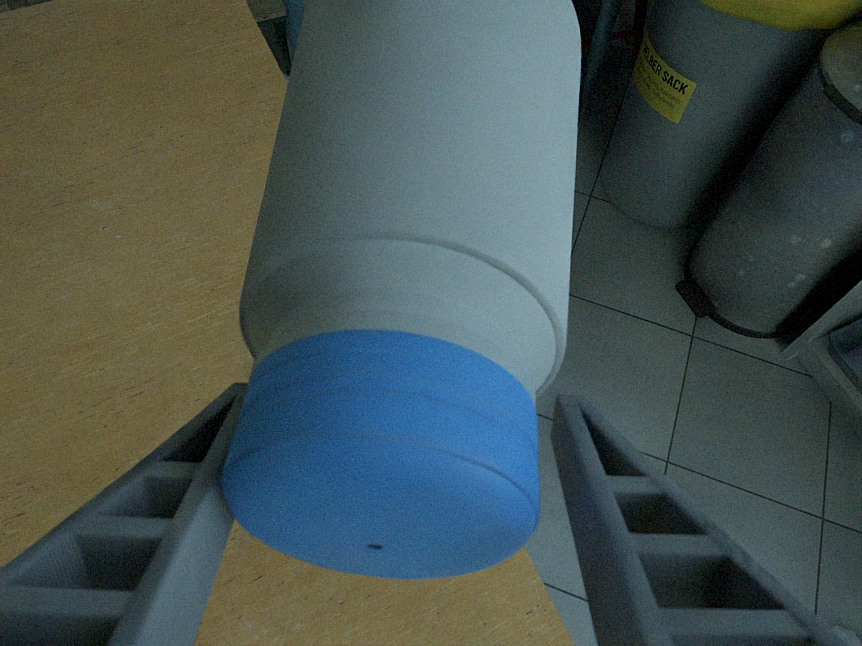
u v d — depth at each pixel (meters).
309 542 0.076
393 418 0.063
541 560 1.122
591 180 1.581
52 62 0.664
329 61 0.099
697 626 0.058
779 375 1.326
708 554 0.066
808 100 0.997
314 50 0.106
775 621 0.059
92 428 0.465
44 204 0.568
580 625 1.071
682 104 1.210
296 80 0.107
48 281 0.527
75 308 0.515
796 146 1.034
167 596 0.061
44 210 0.564
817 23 1.010
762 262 1.198
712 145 1.262
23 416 0.467
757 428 1.264
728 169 1.344
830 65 0.949
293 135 0.094
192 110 0.634
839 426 1.272
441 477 0.063
